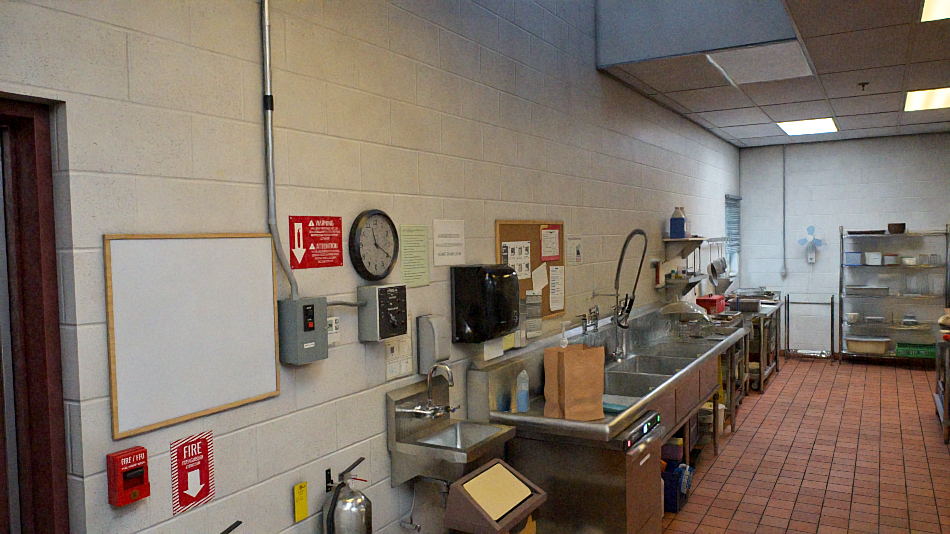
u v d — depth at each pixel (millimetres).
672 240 6654
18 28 1710
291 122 2500
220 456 2239
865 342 9197
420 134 3197
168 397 2064
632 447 3344
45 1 1765
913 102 6816
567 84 4680
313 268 2600
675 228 6670
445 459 2850
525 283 4122
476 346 3648
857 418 6727
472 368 3593
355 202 2806
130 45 1964
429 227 3264
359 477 2835
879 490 4873
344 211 2748
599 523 3336
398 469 2995
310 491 2592
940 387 6490
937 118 7913
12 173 1860
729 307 7944
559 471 3425
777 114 7405
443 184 3366
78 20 1837
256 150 2361
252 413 2352
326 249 2658
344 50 2744
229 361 2256
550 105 4443
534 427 3398
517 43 4039
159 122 2044
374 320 2778
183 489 2119
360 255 2765
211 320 2195
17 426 1905
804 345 9953
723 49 4717
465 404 3554
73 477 1881
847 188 9588
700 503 4709
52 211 1856
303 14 2549
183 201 2116
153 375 2021
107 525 1913
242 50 2307
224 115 2246
